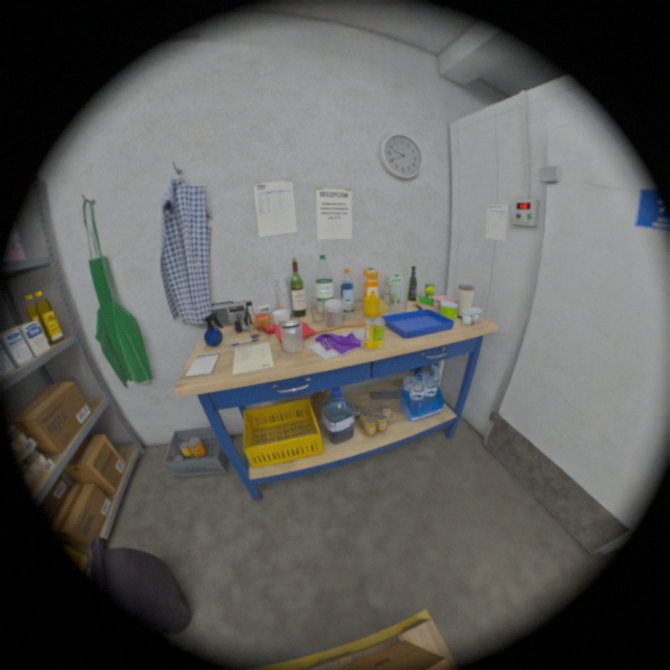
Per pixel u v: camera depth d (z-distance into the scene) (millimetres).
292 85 783
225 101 725
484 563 675
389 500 1097
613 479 501
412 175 1176
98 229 752
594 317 615
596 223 518
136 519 813
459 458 1299
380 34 708
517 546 697
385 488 1172
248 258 1141
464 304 1103
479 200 1125
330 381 902
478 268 1291
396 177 1192
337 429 1158
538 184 741
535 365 943
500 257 1109
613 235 468
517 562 626
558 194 628
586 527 565
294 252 1211
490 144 891
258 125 846
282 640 451
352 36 691
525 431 1013
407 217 1325
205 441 1438
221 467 1212
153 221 873
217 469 1213
